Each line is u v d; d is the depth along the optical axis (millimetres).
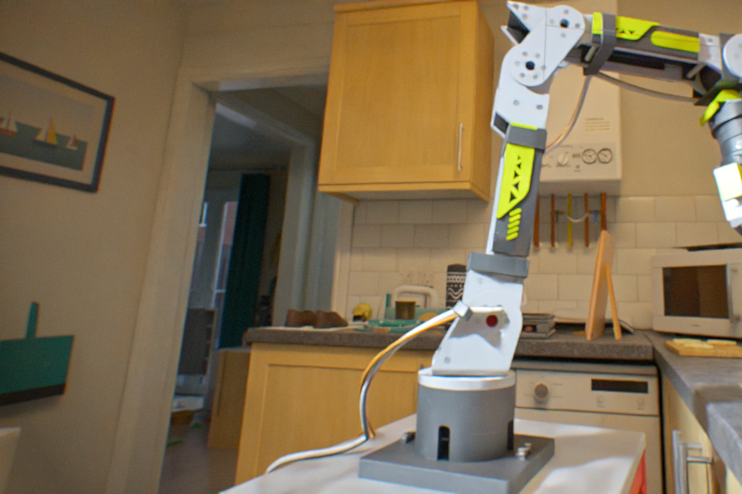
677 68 636
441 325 1912
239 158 5461
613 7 1938
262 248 5080
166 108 2570
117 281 2297
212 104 2844
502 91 548
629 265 2001
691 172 2035
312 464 486
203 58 2643
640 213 2035
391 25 2087
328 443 1499
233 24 2640
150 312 2378
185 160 2576
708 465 705
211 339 4630
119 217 2313
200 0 2547
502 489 410
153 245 2443
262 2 2541
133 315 2369
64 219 2085
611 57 636
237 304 4935
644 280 1979
